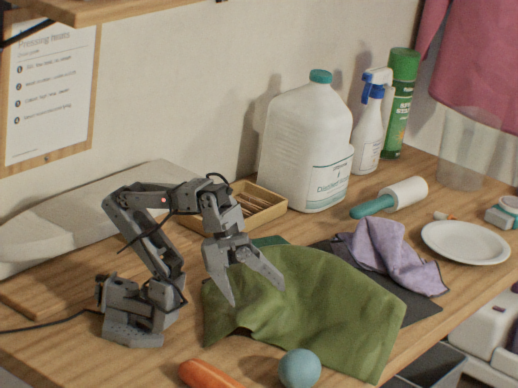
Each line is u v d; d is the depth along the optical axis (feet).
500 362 10.495
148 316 5.437
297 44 7.318
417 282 6.296
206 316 5.714
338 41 7.732
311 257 5.836
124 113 6.143
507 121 8.236
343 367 5.482
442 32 9.021
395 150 7.928
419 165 7.955
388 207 7.124
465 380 10.978
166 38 6.196
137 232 5.256
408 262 6.532
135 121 6.247
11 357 5.253
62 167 5.893
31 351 5.285
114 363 5.293
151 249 5.261
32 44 5.347
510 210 7.208
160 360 5.367
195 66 6.508
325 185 6.950
